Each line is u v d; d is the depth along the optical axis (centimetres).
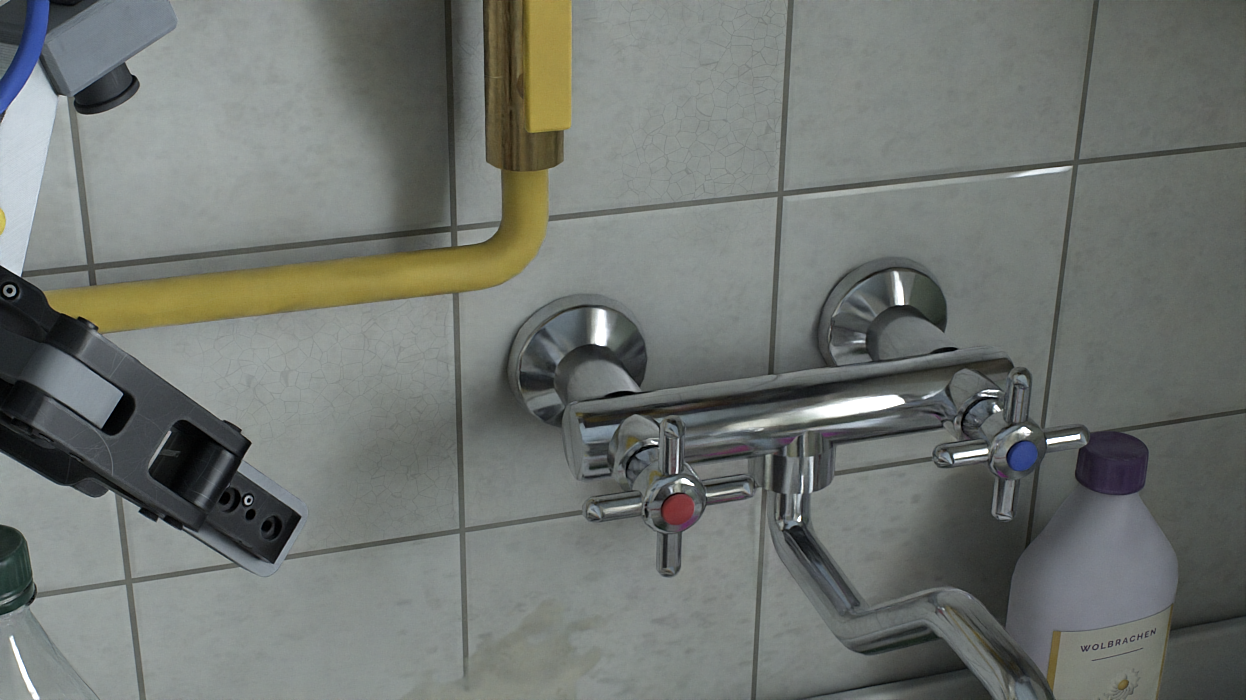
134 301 71.8
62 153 73.6
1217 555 102.4
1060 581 88.7
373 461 83.7
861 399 79.6
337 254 79.0
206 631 84.8
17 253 44.7
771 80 81.8
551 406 83.7
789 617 94.9
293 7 74.0
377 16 75.2
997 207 88.3
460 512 86.3
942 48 83.8
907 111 84.6
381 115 77.0
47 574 81.2
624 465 75.4
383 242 79.4
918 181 86.3
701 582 92.3
